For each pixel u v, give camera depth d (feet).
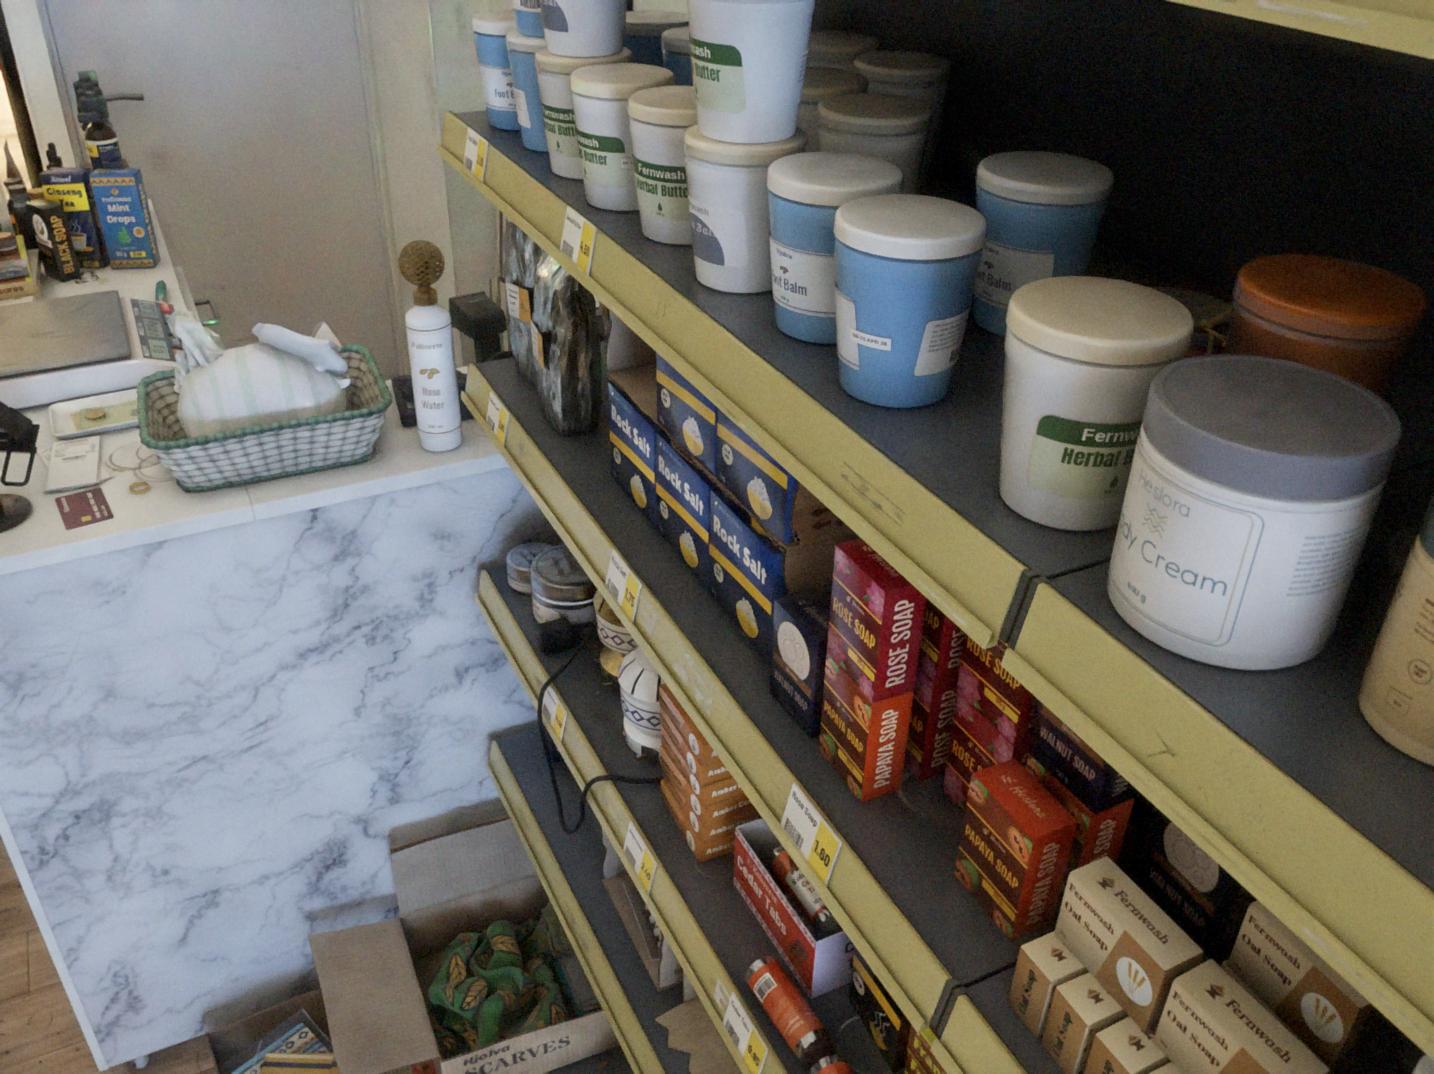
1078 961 2.279
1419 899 1.365
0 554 4.519
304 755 5.555
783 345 2.664
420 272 4.810
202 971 5.903
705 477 3.428
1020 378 1.941
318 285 11.495
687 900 3.856
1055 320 1.878
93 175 6.772
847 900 2.717
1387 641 1.574
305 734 5.501
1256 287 1.930
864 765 2.799
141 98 9.900
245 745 5.387
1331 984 2.043
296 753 5.530
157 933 5.671
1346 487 1.561
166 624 4.938
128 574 4.763
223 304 11.188
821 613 2.987
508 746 5.889
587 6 3.423
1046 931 2.549
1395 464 2.248
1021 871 2.429
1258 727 1.618
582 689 4.729
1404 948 1.382
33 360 5.467
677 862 3.990
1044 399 1.913
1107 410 1.879
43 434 5.327
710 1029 4.566
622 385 3.830
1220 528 1.621
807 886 3.641
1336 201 2.657
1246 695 1.675
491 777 5.874
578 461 4.239
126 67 9.917
